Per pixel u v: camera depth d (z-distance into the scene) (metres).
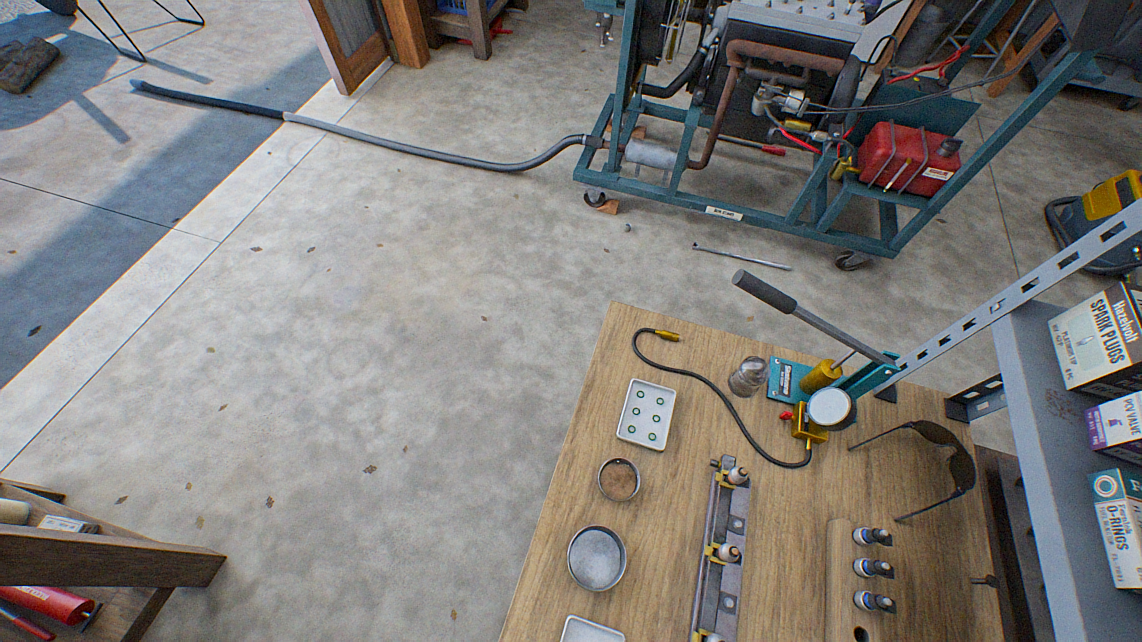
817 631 0.653
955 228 2.322
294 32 2.978
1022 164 2.619
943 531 0.732
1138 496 0.446
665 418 0.806
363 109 2.597
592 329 1.909
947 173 1.672
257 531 1.459
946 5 3.149
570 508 0.723
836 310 2.020
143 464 1.548
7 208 2.099
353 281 1.979
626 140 2.255
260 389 1.705
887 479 0.771
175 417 1.636
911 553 0.713
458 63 2.881
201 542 1.435
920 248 2.239
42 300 1.858
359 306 1.914
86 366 1.720
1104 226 0.498
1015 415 0.544
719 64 1.747
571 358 1.834
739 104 1.849
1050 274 0.548
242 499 1.506
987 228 2.333
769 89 1.678
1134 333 0.484
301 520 1.481
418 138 2.489
